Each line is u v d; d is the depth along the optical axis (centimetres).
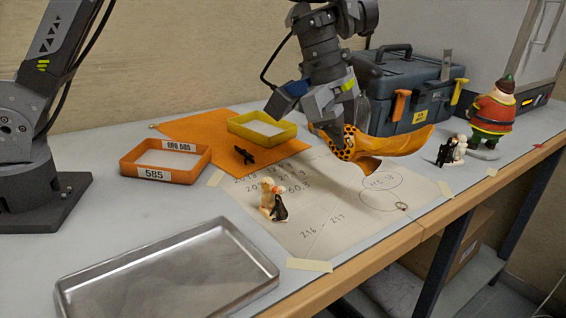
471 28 92.1
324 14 44.8
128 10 72.1
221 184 59.2
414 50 106.8
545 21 88.5
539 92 109.7
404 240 49.5
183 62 84.2
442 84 82.0
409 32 106.7
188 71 86.0
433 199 59.6
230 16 86.8
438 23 98.9
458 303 129.9
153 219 49.5
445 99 91.6
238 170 63.5
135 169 57.9
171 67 82.9
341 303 131.8
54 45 39.1
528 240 150.6
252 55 95.7
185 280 39.5
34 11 62.6
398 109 75.5
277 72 103.6
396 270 142.9
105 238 45.3
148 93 82.1
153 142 66.9
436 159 74.3
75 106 73.4
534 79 102.4
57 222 45.8
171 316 35.2
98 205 51.5
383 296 130.3
